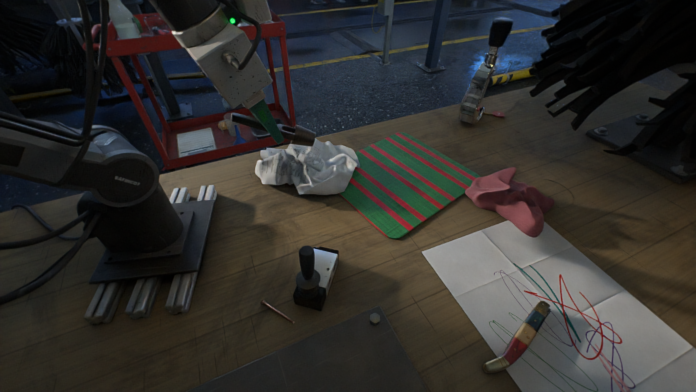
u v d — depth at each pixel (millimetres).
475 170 559
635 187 526
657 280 393
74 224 277
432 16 4915
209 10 303
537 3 5624
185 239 404
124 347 331
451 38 4055
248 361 321
